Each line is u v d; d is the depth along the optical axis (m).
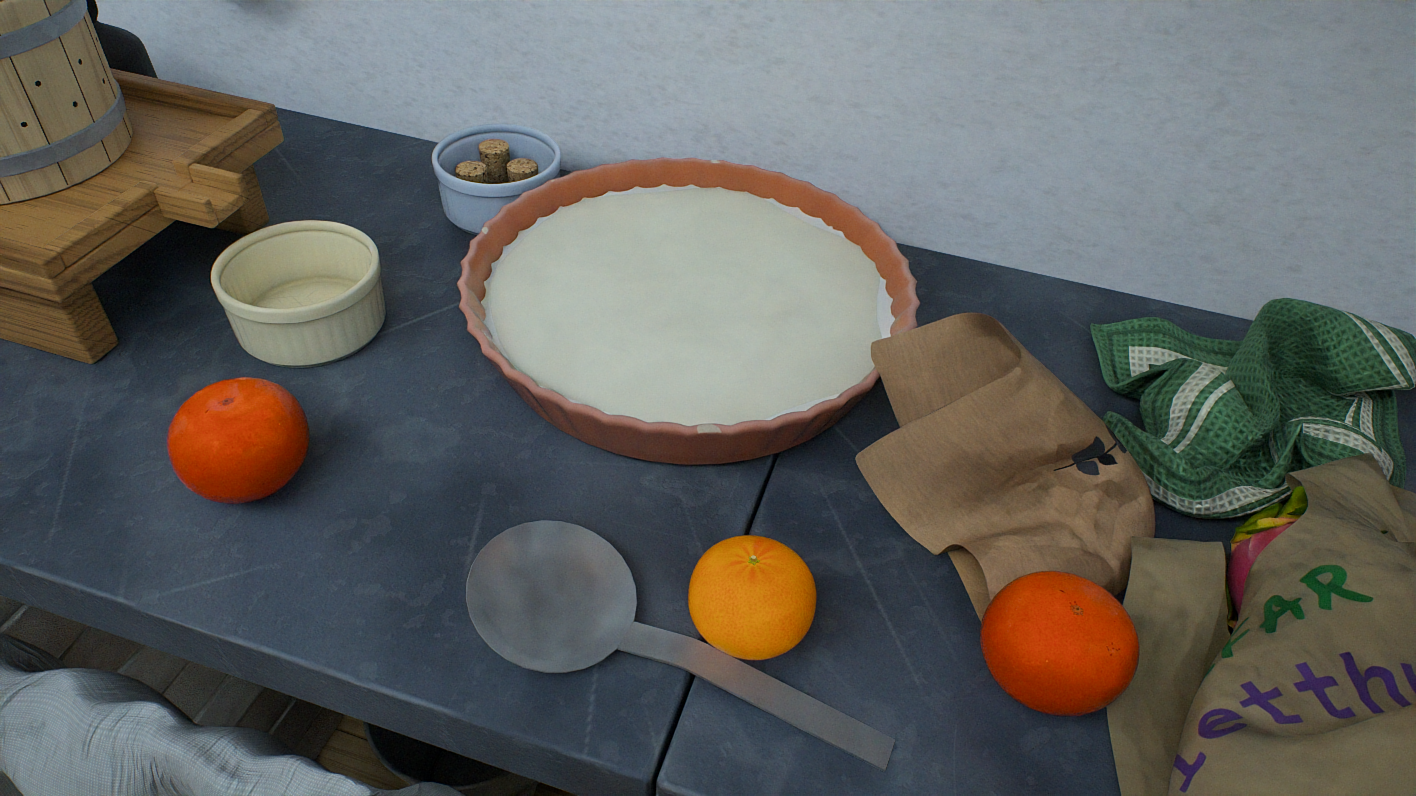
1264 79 0.589
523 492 0.533
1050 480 0.505
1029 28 0.611
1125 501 0.494
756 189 0.703
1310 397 0.623
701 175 0.706
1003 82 0.638
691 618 0.479
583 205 0.680
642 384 0.548
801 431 0.538
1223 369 0.638
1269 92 0.593
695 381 0.552
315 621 0.466
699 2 0.666
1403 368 0.583
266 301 0.631
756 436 0.520
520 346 0.566
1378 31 0.555
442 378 0.596
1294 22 0.565
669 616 0.480
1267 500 0.529
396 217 0.721
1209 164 0.632
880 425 0.587
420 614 0.473
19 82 0.538
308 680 0.459
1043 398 0.466
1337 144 0.600
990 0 0.607
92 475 0.525
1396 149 0.592
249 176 0.674
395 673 0.449
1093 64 0.613
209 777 0.498
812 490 0.546
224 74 0.835
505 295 0.600
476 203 0.685
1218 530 0.541
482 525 0.515
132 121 0.648
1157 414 0.564
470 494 0.530
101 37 0.745
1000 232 0.708
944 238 0.725
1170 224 0.665
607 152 0.766
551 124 0.765
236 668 0.477
